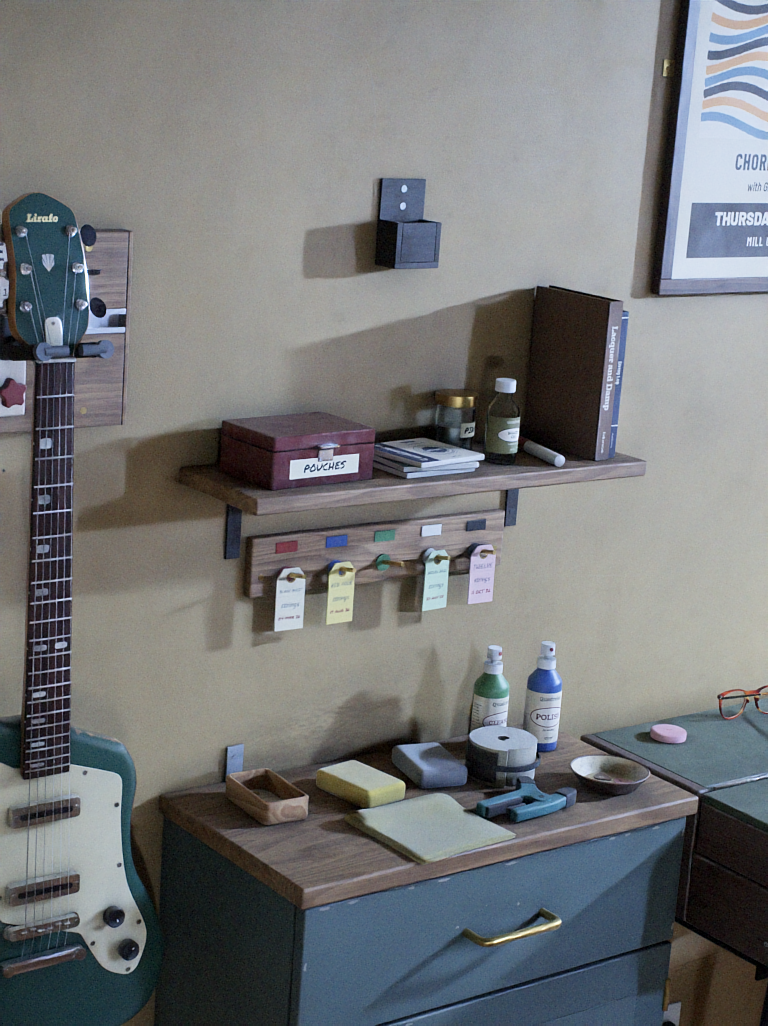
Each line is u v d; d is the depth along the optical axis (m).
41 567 2.124
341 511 2.555
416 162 2.496
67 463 2.115
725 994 3.254
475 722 2.683
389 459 2.450
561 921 2.520
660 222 2.756
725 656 3.059
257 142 2.353
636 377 2.808
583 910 2.540
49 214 2.073
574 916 2.532
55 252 2.079
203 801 2.474
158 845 2.509
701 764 2.766
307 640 2.572
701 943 3.187
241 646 2.512
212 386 2.396
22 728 2.165
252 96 2.334
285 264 2.416
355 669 2.631
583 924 2.546
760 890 2.590
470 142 2.538
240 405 2.426
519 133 2.581
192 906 2.462
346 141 2.426
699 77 2.722
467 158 2.541
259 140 2.354
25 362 2.186
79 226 2.242
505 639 2.778
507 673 2.796
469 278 2.589
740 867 2.617
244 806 2.447
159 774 2.484
